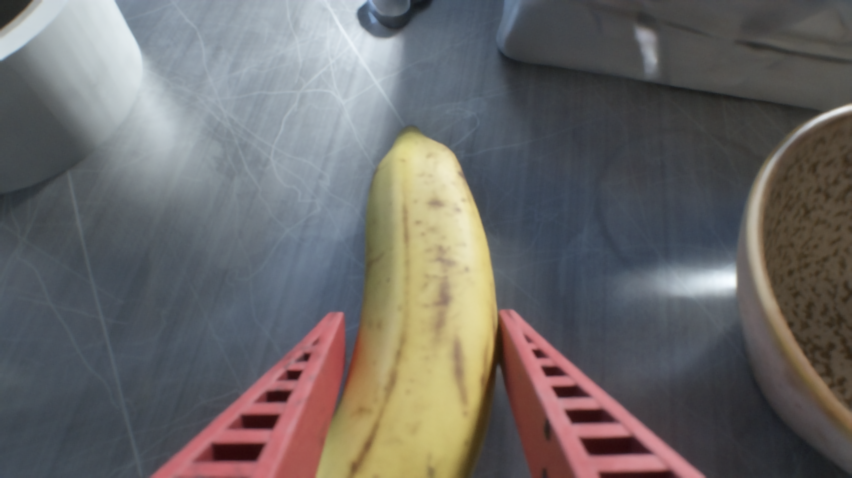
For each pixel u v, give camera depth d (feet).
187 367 0.548
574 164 0.675
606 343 0.569
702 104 0.725
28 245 0.608
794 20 0.580
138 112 0.699
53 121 0.606
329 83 0.728
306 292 0.589
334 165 0.666
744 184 0.666
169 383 0.540
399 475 0.396
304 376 0.359
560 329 0.575
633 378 0.552
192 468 0.259
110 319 0.570
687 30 0.638
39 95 0.577
